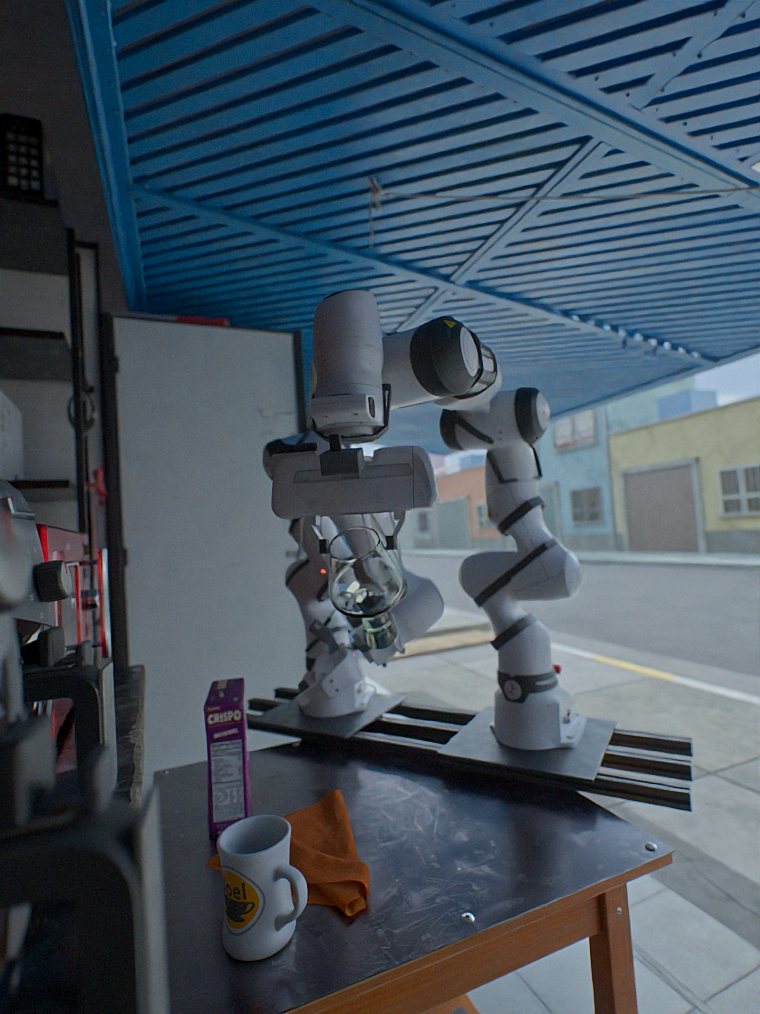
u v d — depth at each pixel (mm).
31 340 1574
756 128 1214
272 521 2258
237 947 602
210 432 2180
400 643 960
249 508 2223
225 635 2147
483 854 768
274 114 1299
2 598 190
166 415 2115
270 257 1906
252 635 2191
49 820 188
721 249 1655
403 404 711
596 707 3410
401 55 1109
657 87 1135
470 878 718
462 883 709
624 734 1086
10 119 1587
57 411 1995
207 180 1542
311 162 1431
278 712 1347
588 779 896
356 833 844
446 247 1760
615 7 986
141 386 2085
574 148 1312
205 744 2088
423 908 667
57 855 183
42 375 1888
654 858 734
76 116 2686
